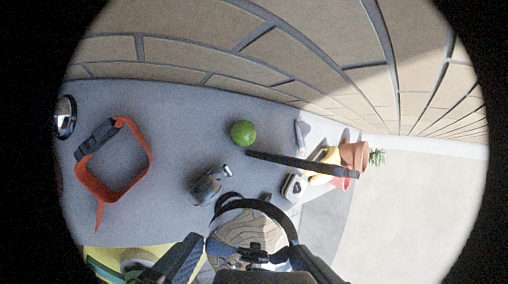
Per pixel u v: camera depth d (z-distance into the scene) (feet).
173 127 0.778
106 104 0.464
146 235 0.644
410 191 2.714
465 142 1.398
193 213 0.888
